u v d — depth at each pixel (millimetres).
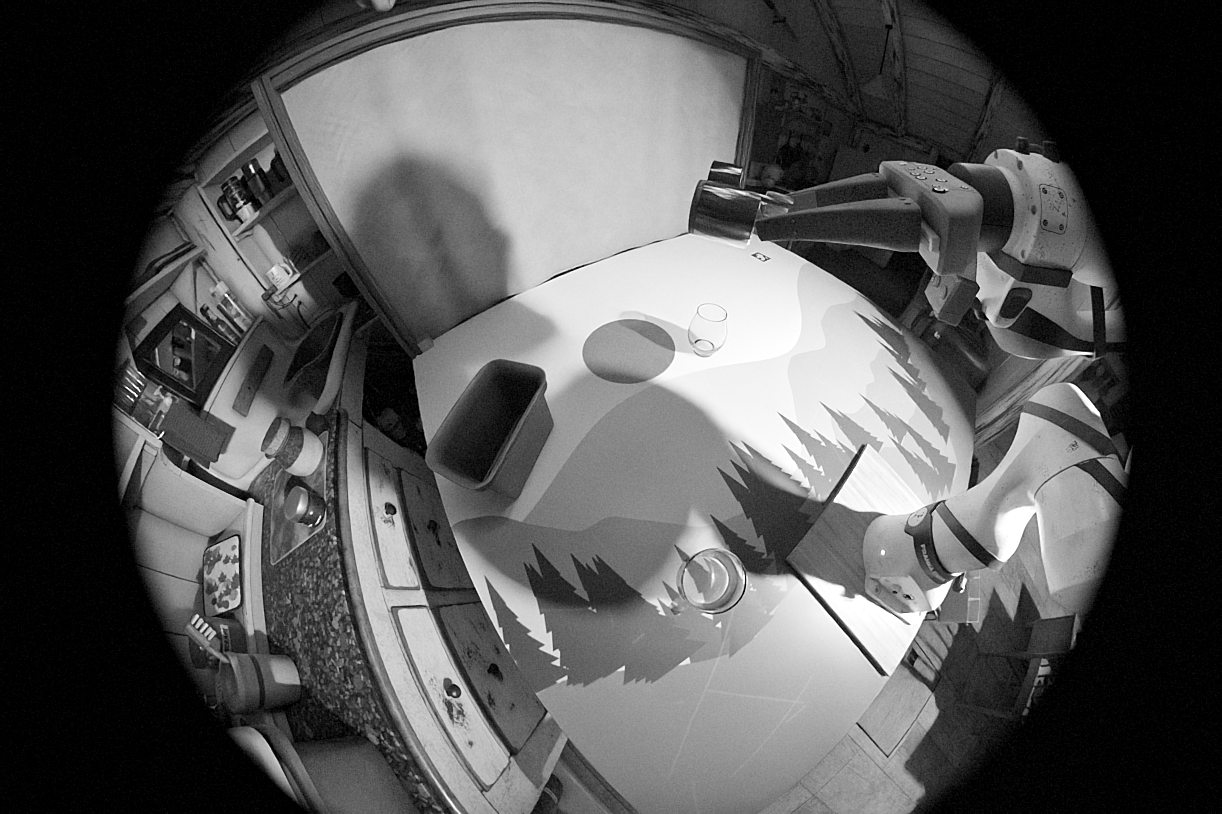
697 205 169
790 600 314
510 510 422
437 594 558
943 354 651
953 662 462
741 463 449
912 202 78
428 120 309
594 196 689
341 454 450
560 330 668
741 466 446
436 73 233
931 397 495
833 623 279
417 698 261
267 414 535
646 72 428
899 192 99
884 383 530
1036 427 90
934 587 197
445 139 365
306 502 307
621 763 193
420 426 1111
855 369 558
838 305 715
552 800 364
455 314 710
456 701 323
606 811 392
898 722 404
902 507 351
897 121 1157
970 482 761
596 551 383
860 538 338
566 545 389
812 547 346
